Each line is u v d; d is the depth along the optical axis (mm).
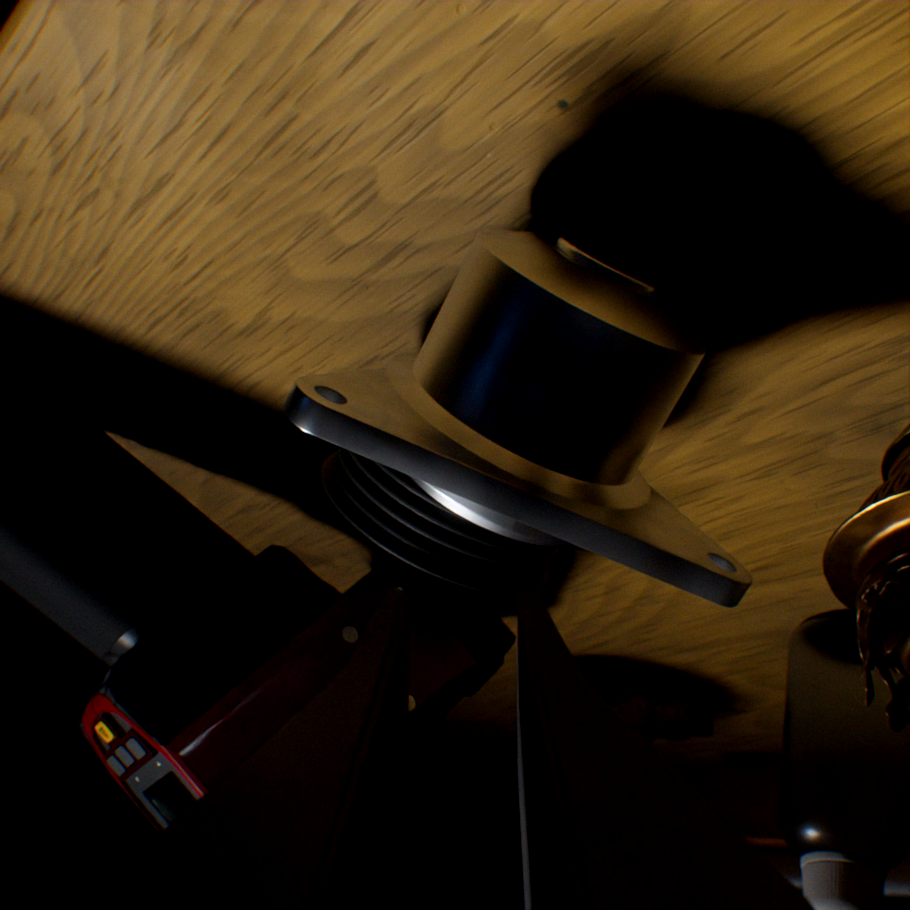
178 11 212
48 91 235
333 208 244
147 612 296
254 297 275
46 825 620
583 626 377
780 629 350
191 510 315
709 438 281
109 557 296
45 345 311
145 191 253
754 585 332
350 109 221
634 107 207
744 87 198
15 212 268
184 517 312
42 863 678
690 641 369
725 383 263
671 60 197
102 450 308
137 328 295
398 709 154
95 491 302
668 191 221
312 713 134
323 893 104
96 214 263
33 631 493
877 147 202
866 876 294
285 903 102
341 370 291
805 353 249
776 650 361
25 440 299
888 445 268
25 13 220
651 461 294
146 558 301
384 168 232
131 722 282
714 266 234
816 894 295
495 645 340
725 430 277
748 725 411
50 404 307
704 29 191
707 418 274
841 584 252
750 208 220
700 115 205
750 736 419
